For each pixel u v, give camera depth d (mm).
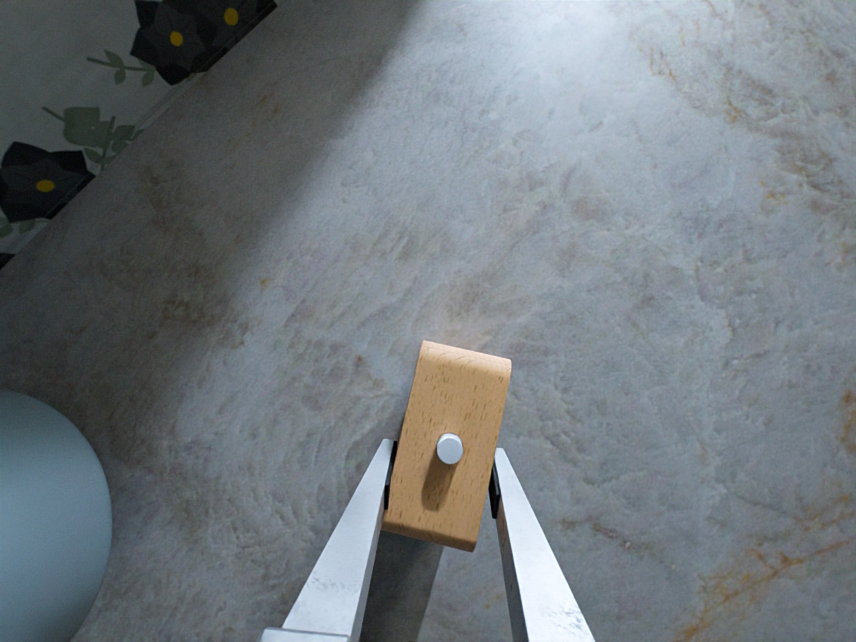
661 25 304
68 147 273
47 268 296
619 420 268
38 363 286
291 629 102
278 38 313
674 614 251
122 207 300
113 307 290
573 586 255
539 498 263
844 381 265
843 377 266
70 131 267
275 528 266
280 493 269
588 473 264
